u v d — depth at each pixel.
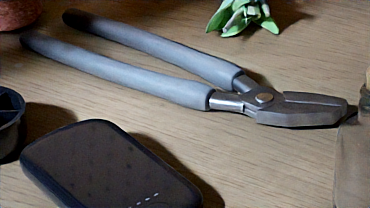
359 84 0.633
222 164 0.561
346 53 0.671
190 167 0.559
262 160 0.563
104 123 0.566
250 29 0.707
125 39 0.683
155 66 0.664
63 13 0.718
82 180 0.522
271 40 0.691
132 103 0.623
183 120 0.603
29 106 0.625
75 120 0.608
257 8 0.695
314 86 0.633
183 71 0.657
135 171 0.531
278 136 0.584
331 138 0.580
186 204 0.510
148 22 0.723
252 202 0.528
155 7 0.745
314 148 0.571
